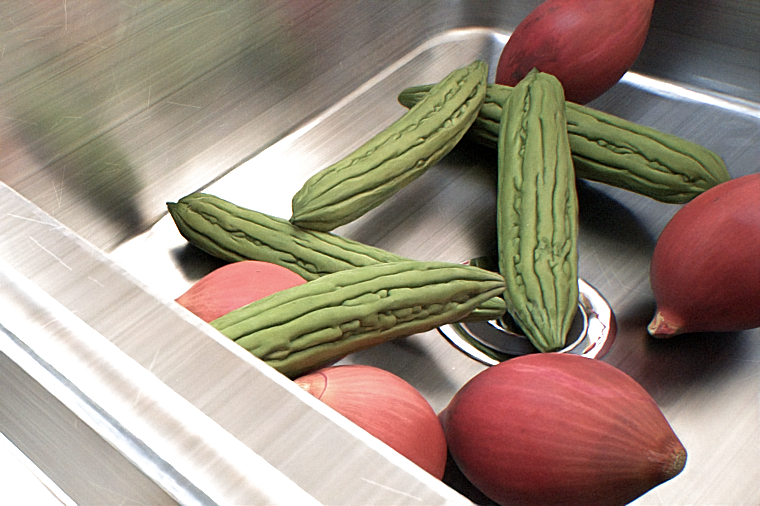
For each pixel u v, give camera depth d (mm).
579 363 315
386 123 548
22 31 355
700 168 437
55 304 180
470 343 415
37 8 355
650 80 552
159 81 431
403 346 419
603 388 304
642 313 424
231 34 452
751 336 410
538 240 417
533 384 313
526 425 308
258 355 312
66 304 180
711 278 378
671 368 400
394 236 474
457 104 469
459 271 334
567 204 429
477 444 324
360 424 301
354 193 427
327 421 155
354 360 414
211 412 158
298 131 546
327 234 431
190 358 168
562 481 305
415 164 453
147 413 157
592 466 299
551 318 393
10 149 384
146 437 153
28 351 170
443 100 472
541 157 440
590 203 481
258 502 142
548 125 447
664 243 399
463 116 470
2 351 175
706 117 525
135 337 172
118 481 165
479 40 605
